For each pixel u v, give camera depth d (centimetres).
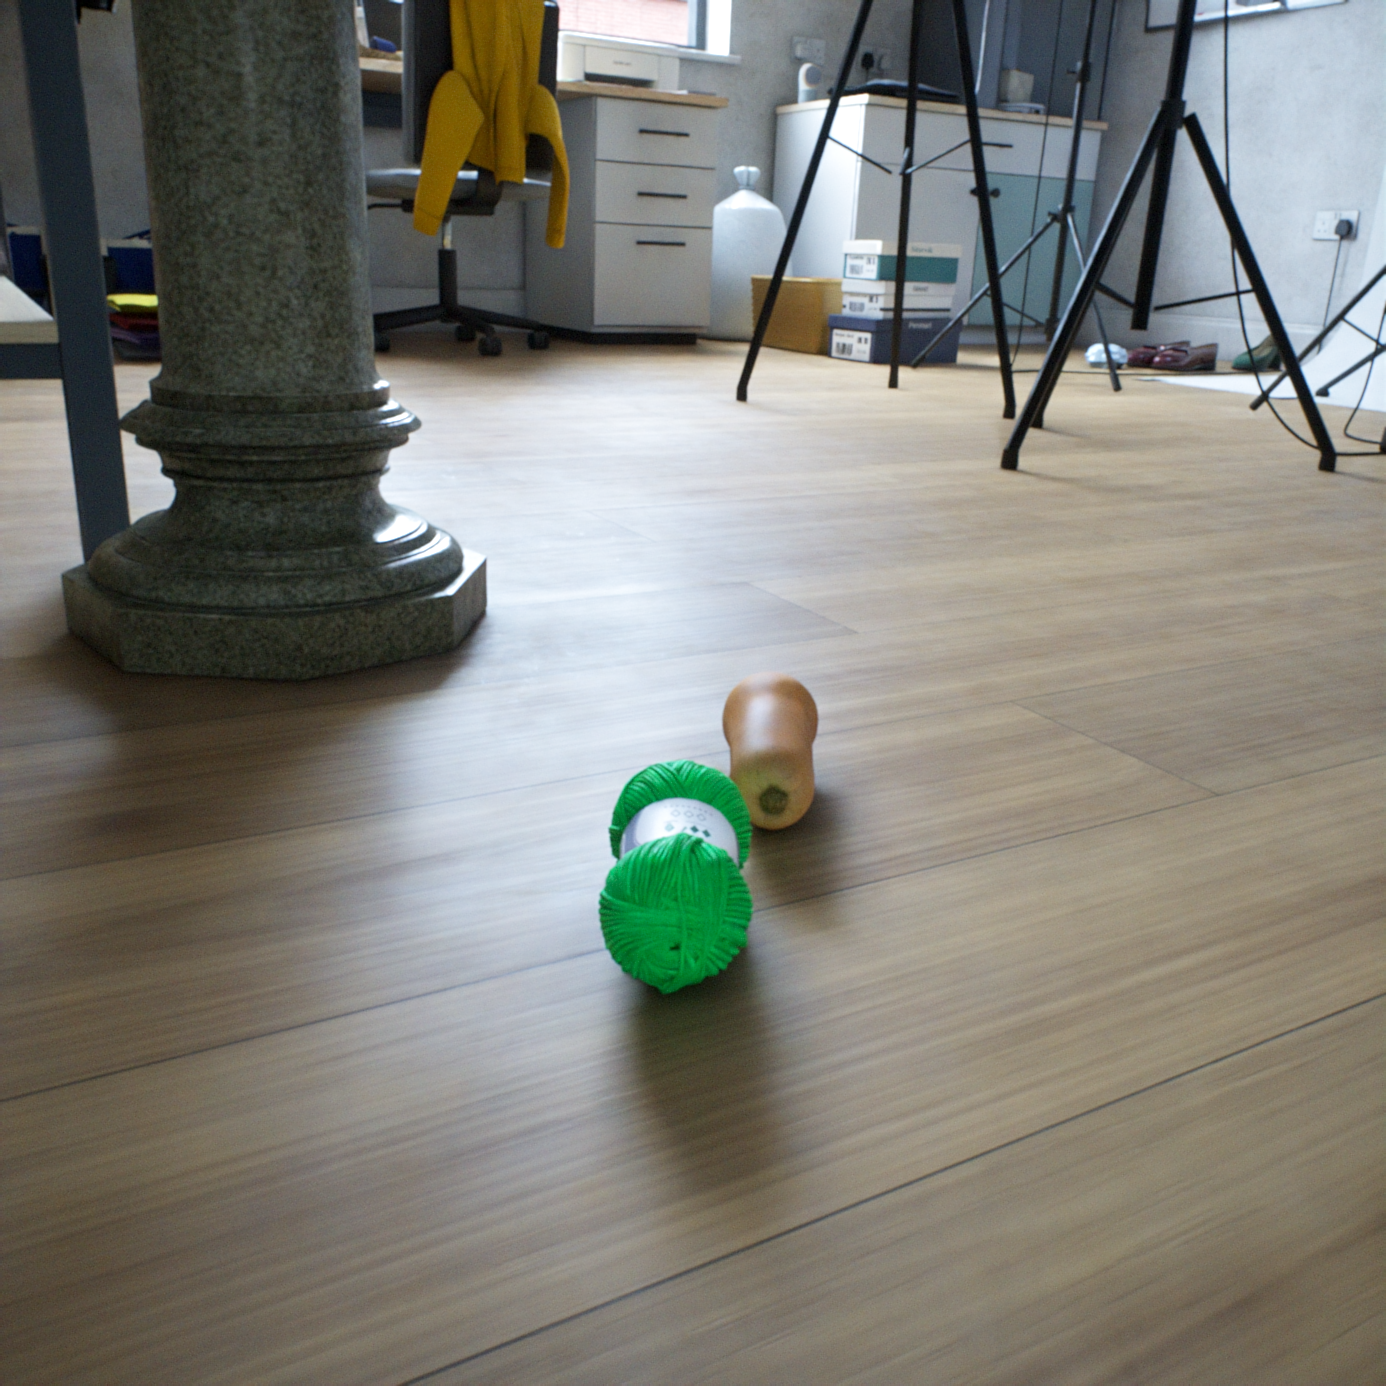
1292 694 93.8
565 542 132.3
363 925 57.2
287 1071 47.0
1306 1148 45.1
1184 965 56.7
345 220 89.3
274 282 86.9
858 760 78.2
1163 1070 49.2
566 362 334.7
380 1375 34.6
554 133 321.4
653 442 202.9
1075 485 179.3
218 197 84.6
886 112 423.6
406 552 95.3
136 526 95.4
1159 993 54.4
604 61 393.5
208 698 84.1
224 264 86.0
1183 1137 45.4
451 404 239.6
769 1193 41.9
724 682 91.3
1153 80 456.2
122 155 366.9
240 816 67.3
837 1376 35.1
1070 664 98.7
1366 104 390.2
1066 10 473.4
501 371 304.5
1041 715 87.3
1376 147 389.2
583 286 394.7
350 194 89.4
